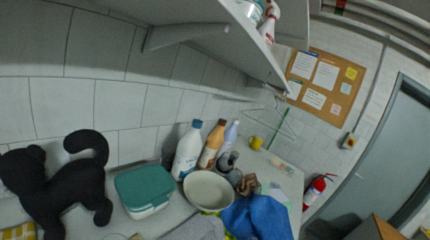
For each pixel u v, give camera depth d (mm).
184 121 594
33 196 115
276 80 554
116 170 422
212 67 560
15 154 96
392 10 345
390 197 759
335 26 902
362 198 976
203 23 197
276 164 857
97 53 235
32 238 111
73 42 183
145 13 205
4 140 121
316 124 1171
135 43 292
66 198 159
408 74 539
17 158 95
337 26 890
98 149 208
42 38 131
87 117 281
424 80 434
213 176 547
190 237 297
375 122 810
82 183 184
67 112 234
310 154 1225
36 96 164
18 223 113
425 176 494
